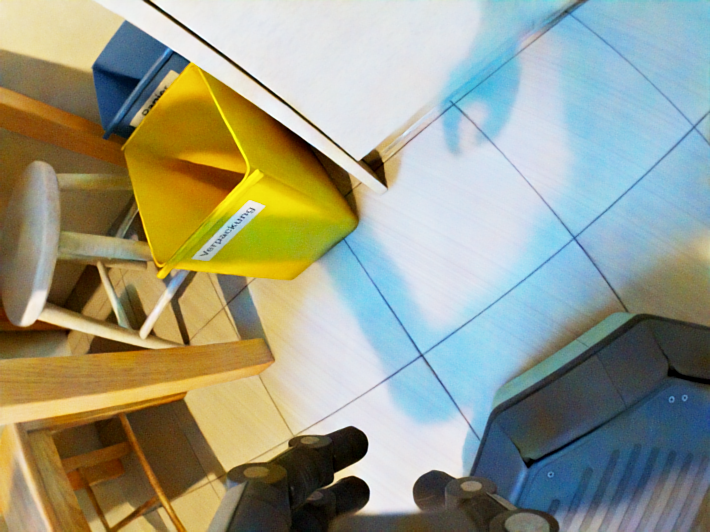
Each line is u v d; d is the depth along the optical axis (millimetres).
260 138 509
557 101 576
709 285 442
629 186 516
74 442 951
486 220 616
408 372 645
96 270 1101
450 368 616
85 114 723
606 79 538
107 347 1038
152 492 909
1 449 493
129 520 654
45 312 514
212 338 838
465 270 623
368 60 383
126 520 656
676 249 473
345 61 367
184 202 611
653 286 487
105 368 418
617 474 284
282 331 759
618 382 317
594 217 540
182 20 231
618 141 527
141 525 933
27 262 447
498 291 597
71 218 938
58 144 638
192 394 854
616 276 516
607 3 535
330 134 463
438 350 628
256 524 65
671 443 264
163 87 533
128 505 958
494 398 494
